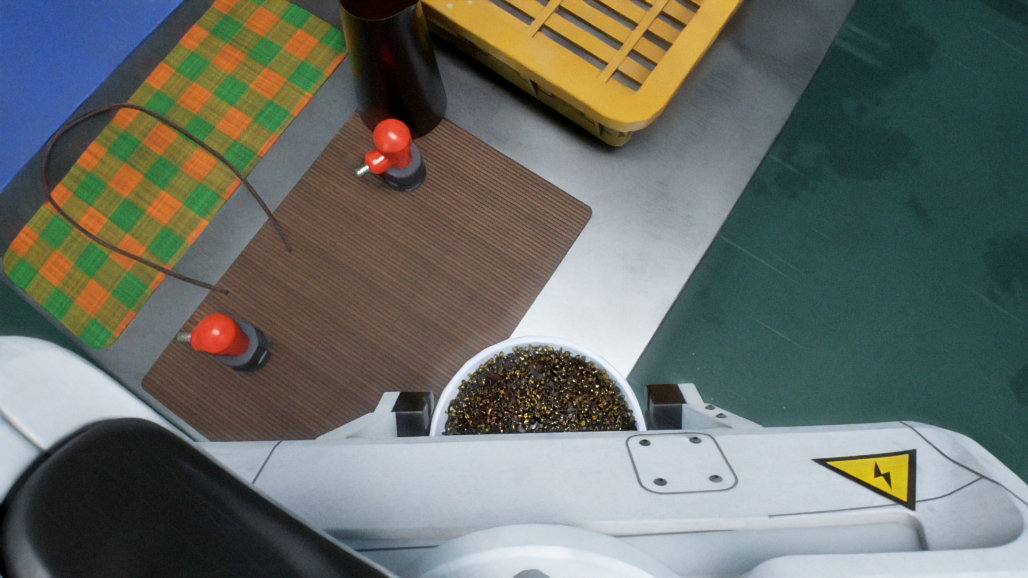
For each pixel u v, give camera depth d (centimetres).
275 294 55.4
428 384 53.4
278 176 58.6
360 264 56.0
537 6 62.4
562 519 13.3
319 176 58.1
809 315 142.9
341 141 58.9
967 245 147.0
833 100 156.2
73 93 60.6
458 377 20.9
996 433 136.1
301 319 54.8
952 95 156.9
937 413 137.4
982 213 149.0
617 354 54.6
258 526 5.4
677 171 58.7
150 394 53.2
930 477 13.9
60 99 60.4
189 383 53.5
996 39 161.4
